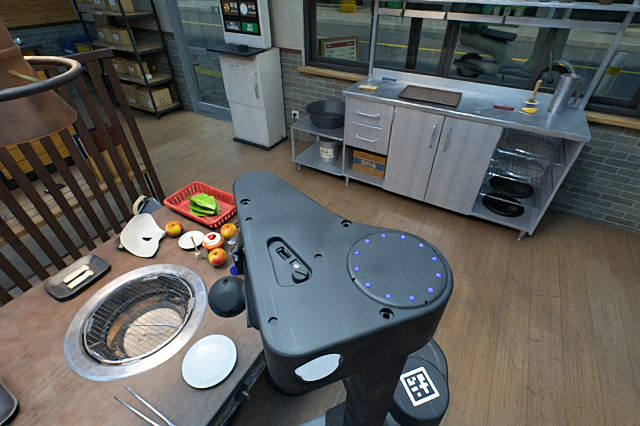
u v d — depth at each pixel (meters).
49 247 1.740
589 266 2.037
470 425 1.325
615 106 2.049
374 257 0.210
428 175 2.270
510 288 1.892
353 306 0.182
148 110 3.919
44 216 1.673
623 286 1.910
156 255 1.128
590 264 2.050
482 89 2.204
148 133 3.592
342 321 0.174
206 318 0.928
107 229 2.070
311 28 2.819
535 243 2.203
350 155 2.703
